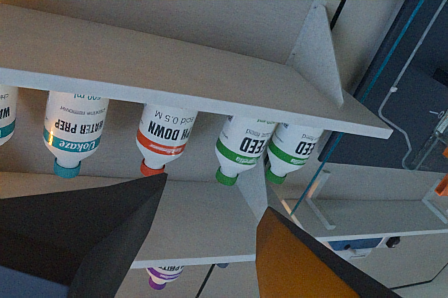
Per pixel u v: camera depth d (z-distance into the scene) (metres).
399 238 1.317
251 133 0.567
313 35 0.641
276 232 0.114
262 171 0.747
